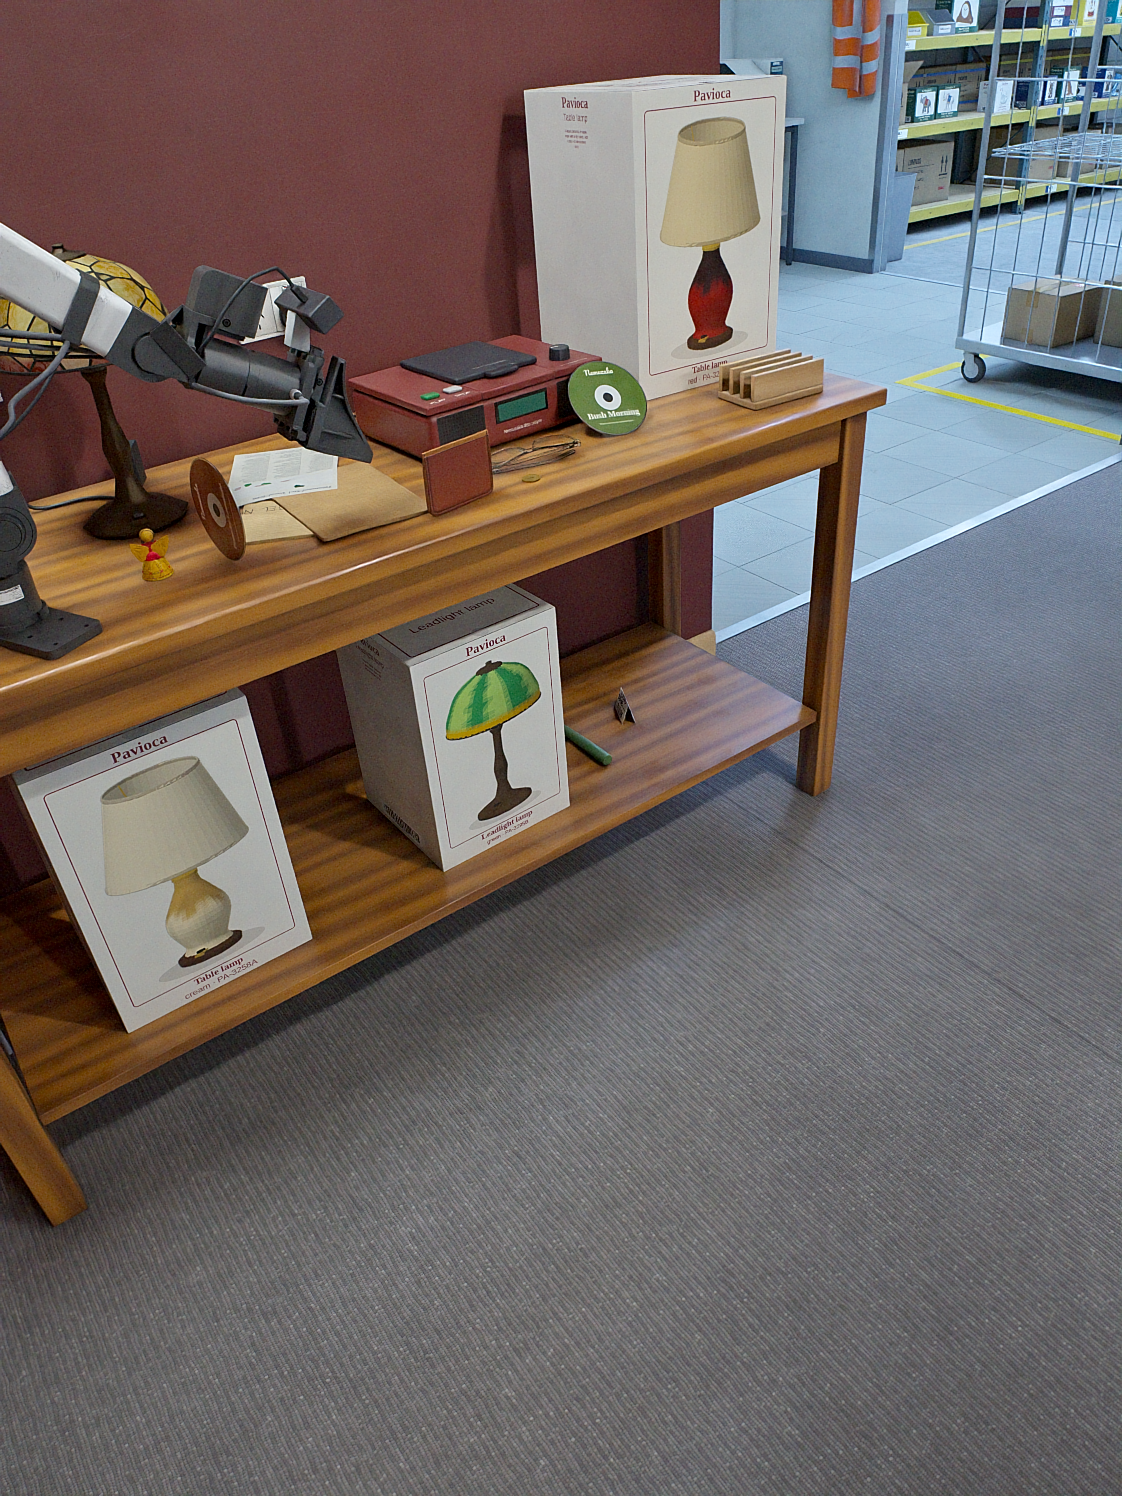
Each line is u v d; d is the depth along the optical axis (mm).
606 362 1498
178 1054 1371
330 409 1134
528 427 1472
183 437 1531
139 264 1395
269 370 1092
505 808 1629
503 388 1418
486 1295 1258
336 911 1552
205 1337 1234
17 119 1243
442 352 1540
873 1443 1094
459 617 1505
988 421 3622
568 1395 1157
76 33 1238
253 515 1311
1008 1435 1088
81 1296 1284
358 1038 1596
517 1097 1490
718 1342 1193
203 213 1413
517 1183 1379
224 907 1390
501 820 1635
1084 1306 1192
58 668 1033
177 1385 1190
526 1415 1142
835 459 1624
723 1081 1488
